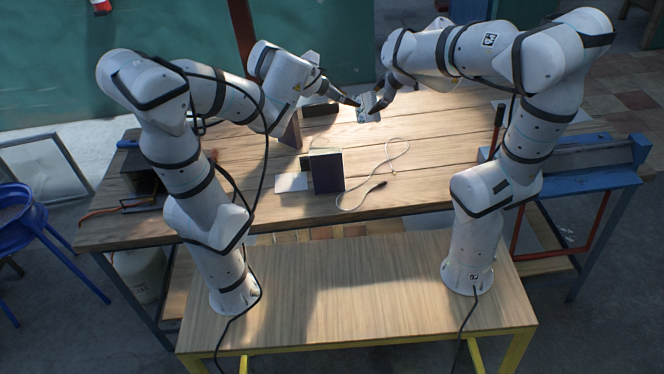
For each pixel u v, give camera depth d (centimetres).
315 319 122.7
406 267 132.8
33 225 188.3
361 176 154.4
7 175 264.6
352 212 141.6
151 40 328.7
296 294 129.5
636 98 318.3
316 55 118.9
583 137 149.0
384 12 483.8
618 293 202.9
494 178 98.7
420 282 128.4
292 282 132.8
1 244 184.2
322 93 123.1
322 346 119.2
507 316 117.5
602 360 180.7
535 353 186.2
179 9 314.5
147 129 75.8
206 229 97.2
